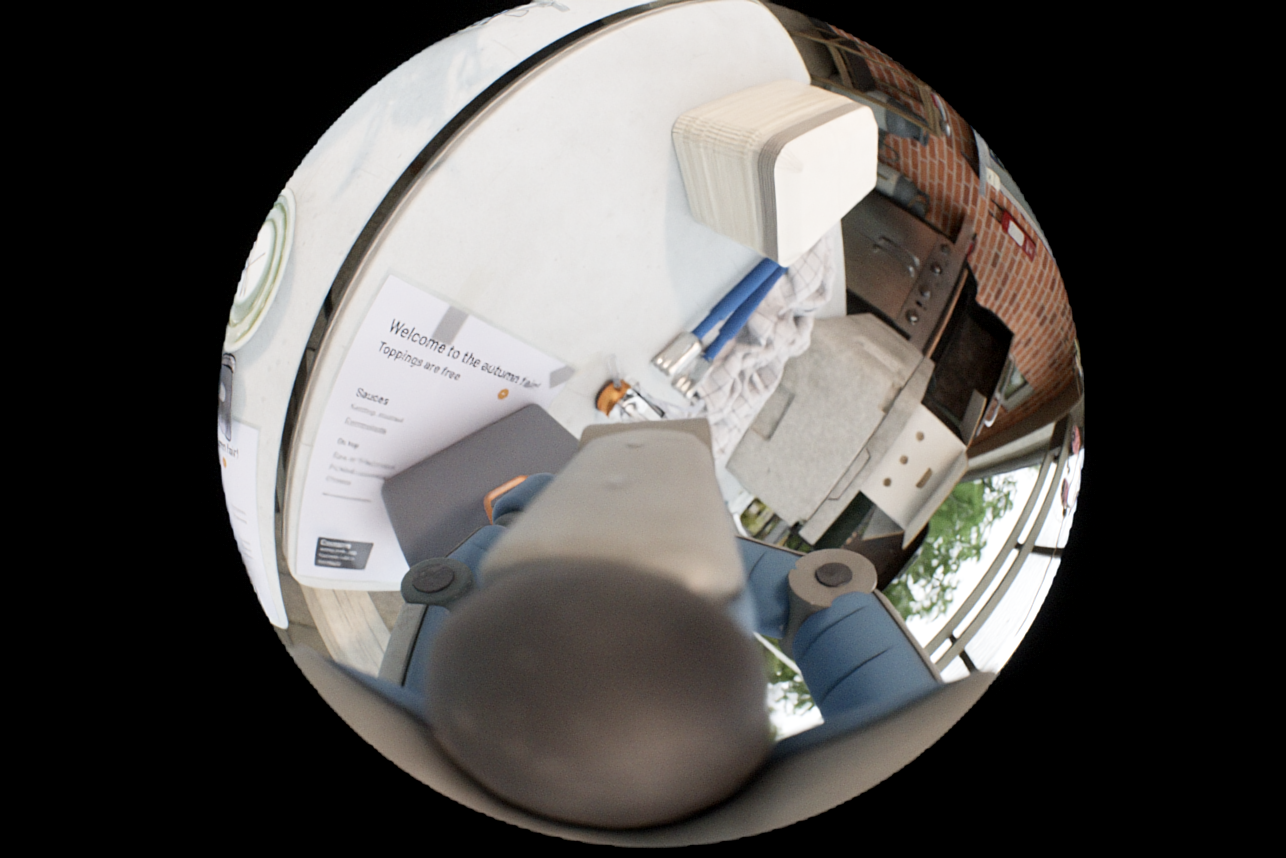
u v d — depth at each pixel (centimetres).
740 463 92.6
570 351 36.5
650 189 30.1
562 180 24.2
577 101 19.9
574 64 17.0
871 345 80.7
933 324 165.9
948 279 163.5
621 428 7.1
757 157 23.6
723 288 47.5
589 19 13.4
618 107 22.2
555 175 23.6
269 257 9.9
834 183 27.4
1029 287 141.3
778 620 8.0
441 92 12.9
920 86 58.2
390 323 21.7
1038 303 139.8
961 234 160.0
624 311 38.1
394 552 33.7
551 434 33.9
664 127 26.0
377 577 33.4
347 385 21.4
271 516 18.5
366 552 30.4
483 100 64.4
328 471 23.1
